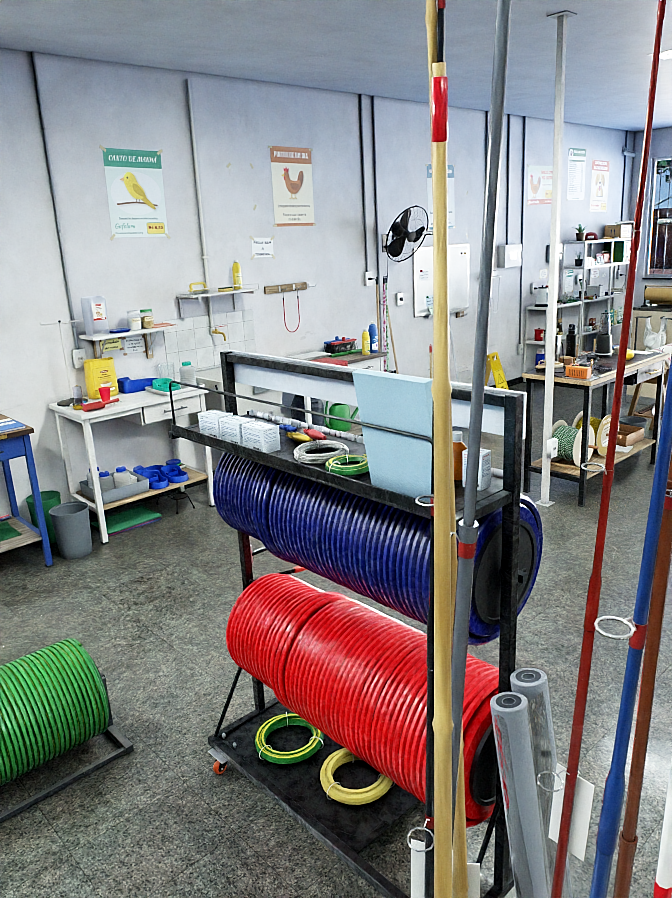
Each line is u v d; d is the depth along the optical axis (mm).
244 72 4883
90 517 4853
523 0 3607
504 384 7205
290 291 5728
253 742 2482
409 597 1663
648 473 5180
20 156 4144
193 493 5250
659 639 620
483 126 7053
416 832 2190
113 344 4757
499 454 5786
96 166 4464
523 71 5291
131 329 4667
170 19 3628
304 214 5685
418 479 1464
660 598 604
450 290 7124
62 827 2274
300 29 3929
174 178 4849
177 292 5022
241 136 5155
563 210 8359
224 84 4983
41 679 2401
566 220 8444
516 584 1613
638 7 3810
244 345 5503
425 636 2044
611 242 8691
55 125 4248
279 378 2103
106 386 4586
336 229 5951
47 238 4336
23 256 4257
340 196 5916
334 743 2457
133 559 4200
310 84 5386
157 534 4544
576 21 4029
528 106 6878
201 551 4262
